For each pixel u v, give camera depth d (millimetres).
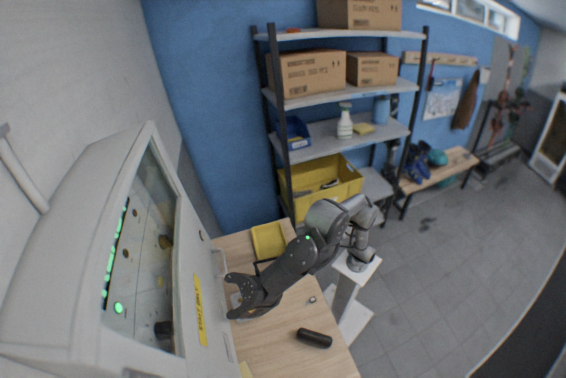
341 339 715
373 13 903
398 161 2249
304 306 840
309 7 1117
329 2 940
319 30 934
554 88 1707
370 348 1322
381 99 1391
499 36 1496
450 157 2184
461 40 1473
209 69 1210
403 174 2059
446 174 1978
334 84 1142
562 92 1408
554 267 1193
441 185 2216
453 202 2238
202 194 1647
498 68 1803
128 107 642
